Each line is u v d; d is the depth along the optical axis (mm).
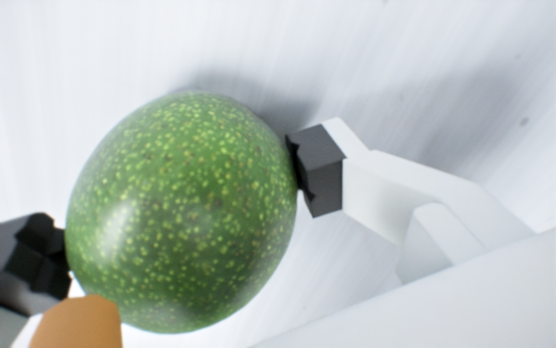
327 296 165
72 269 57
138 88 87
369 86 97
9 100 84
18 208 105
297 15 82
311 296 163
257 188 52
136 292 50
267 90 93
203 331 169
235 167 51
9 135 90
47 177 100
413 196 51
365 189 59
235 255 51
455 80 100
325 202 67
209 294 52
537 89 106
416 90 100
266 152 56
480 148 119
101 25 77
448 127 111
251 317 167
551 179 135
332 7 82
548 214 150
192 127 52
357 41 88
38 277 60
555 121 116
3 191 101
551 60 101
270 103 96
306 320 177
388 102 101
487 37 93
